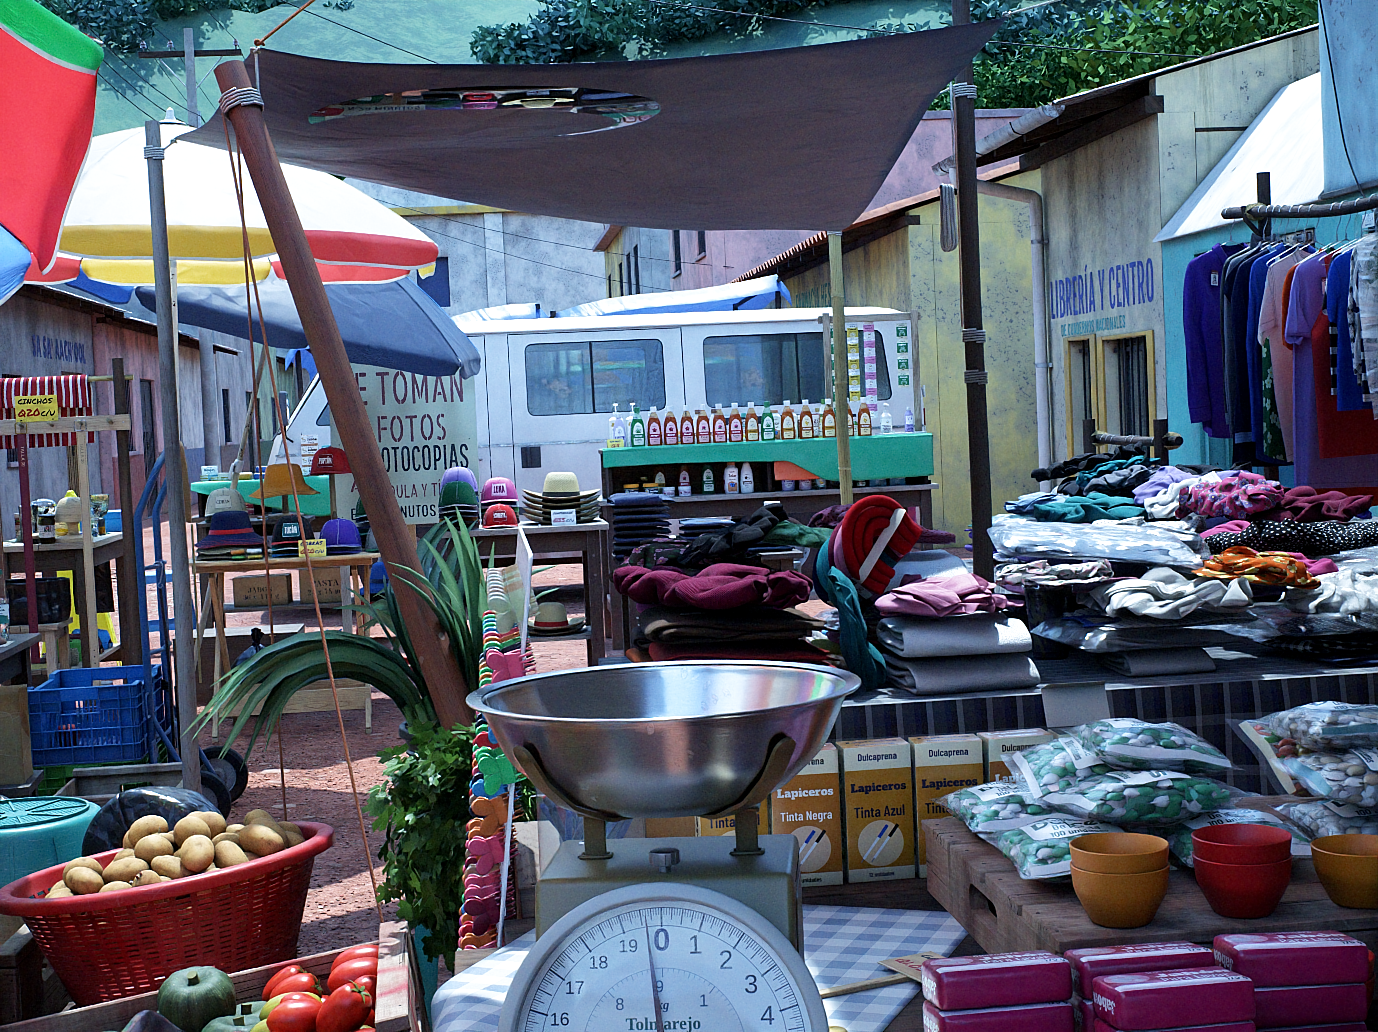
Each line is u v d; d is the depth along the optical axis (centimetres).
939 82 455.3
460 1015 169.4
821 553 348.6
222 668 875.8
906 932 191.4
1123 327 1041.7
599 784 121.9
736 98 409.9
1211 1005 132.4
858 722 310.5
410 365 774.5
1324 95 780.2
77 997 292.8
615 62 366.9
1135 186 1012.6
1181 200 979.3
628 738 119.3
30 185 331.0
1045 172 1168.3
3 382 748.6
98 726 628.0
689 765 120.3
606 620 1058.1
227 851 291.3
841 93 436.6
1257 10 2364.2
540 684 139.5
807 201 557.3
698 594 313.4
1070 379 1139.6
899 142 510.9
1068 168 1123.2
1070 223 1125.2
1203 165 979.9
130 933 282.8
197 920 284.7
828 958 183.7
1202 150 979.5
